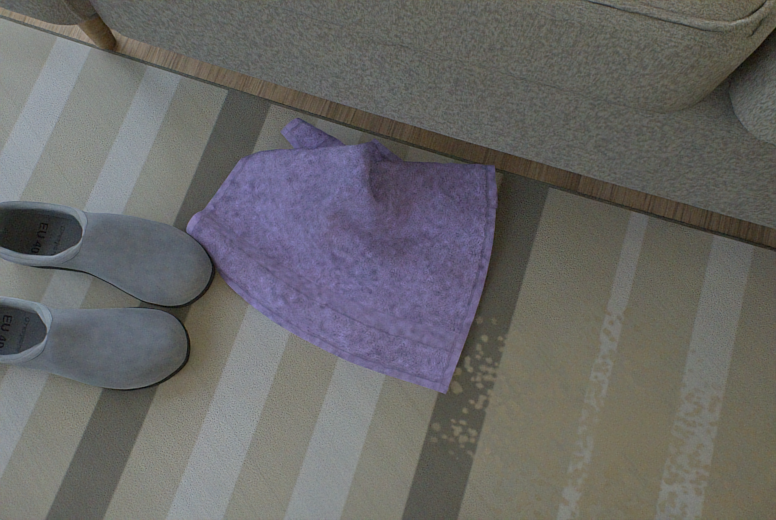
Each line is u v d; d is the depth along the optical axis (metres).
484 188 0.816
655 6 0.413
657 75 0.449
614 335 0.787
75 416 0.769
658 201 0.833
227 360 0.783
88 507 0.745
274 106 0.860
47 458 0.758
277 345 0.786
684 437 0.760
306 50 0.624
